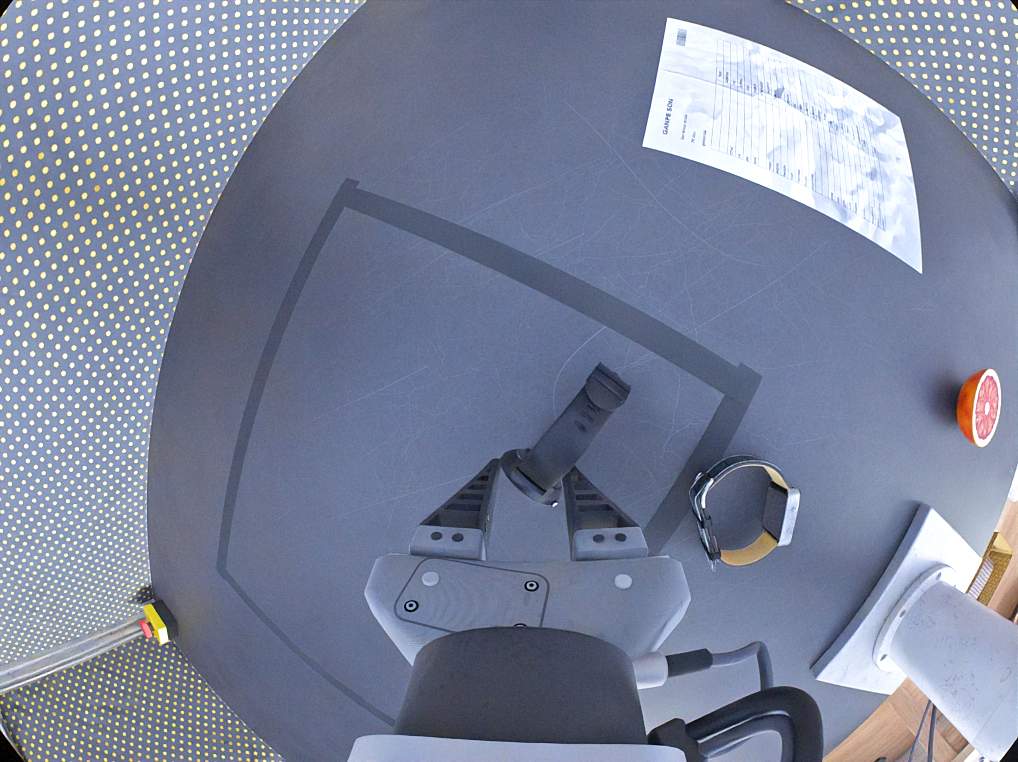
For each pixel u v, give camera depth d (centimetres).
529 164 24.4
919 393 16.3
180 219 30.4
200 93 22.5
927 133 14.1
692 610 20.6
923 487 15.6
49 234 13.2
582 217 23.4
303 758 30.8
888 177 16.7
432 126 26.5
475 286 25.0
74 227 16.2
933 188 14.9
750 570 19.7
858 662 14.3
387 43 28.9
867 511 17.4
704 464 21.1
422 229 26.2
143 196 23.6
